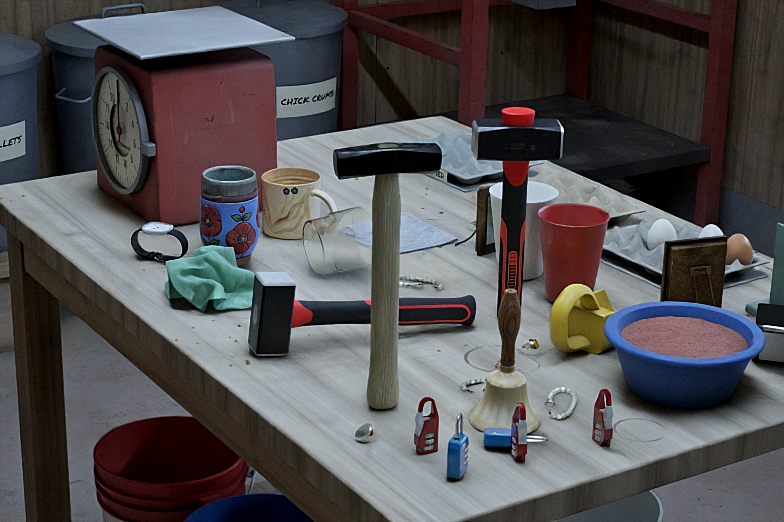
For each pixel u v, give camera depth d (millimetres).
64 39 4119
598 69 5345
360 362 2049
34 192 2633
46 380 2728
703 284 2201
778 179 4745
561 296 2045
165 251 2397
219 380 1996
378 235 1847
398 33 4531
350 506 1763
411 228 2490
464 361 2057
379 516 1712
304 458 1836
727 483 3543
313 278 2308
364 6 4797
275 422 1891
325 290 2267
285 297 2032
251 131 2514
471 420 1892
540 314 2201
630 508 2636
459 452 1755
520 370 2035
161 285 2274
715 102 4749
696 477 3566
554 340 2052
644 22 5116
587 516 2681
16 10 4320
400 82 5032
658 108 5131
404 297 2118
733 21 4689
